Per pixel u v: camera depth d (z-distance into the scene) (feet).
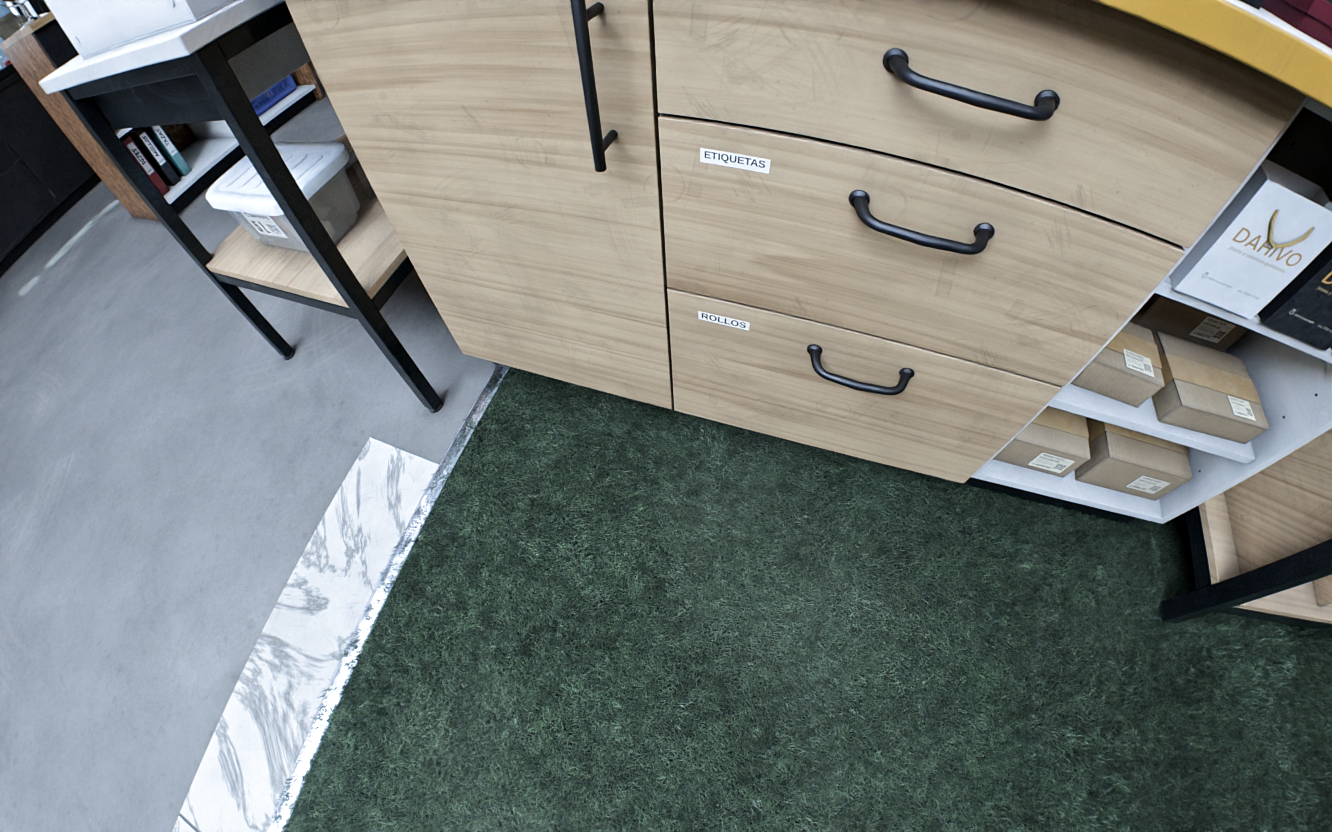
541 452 3.111
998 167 1.249
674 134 1.507
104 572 2.488
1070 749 2.058
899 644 2.467
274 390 3.419
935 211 1.440
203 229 4.776
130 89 1.531
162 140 4.605
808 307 1.964
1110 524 2.791
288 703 2.197
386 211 2.211
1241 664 2.157
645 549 2.808
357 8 1.330
